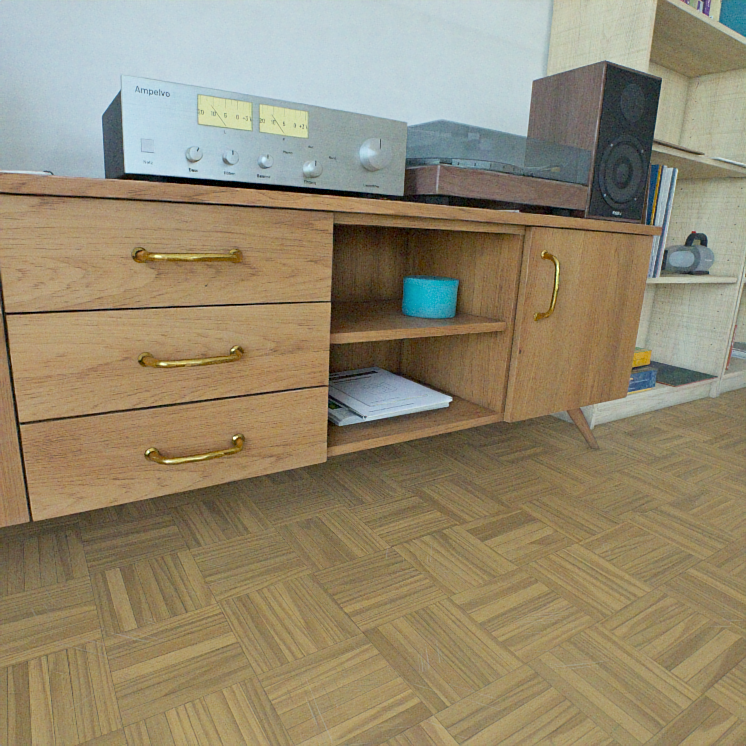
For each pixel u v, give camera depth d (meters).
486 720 0.626
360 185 0.847
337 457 1.347
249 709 0.626
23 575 0.836
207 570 0.880
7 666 0.661
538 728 0.618
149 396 0.743
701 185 1.996
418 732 0.607
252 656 0.707
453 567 0.923
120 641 0.717
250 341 0.804
